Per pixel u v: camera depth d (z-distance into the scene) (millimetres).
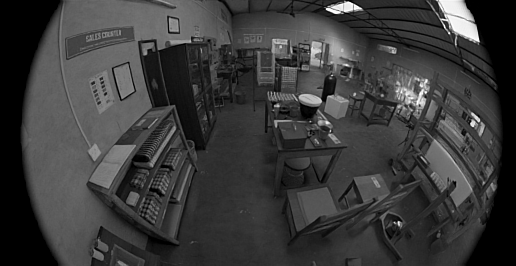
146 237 846
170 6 1098
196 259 890
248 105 3599
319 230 836
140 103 1062
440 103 842
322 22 6543
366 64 8017
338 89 5344
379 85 4859
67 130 242
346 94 4863
